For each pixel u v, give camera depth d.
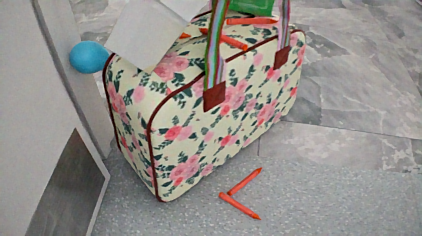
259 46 0.429
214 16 0.329
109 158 0.614
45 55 0.319
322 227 0.485
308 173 0.574
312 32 1.017
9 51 0.250
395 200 0.507
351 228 0.476
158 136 0.378
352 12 1.196
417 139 0.624
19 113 0.280
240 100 0.468
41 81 0.318
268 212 0.516
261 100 0.523
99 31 1.060
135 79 0.381
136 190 0.556
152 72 0.380
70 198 0.404
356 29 1.060
